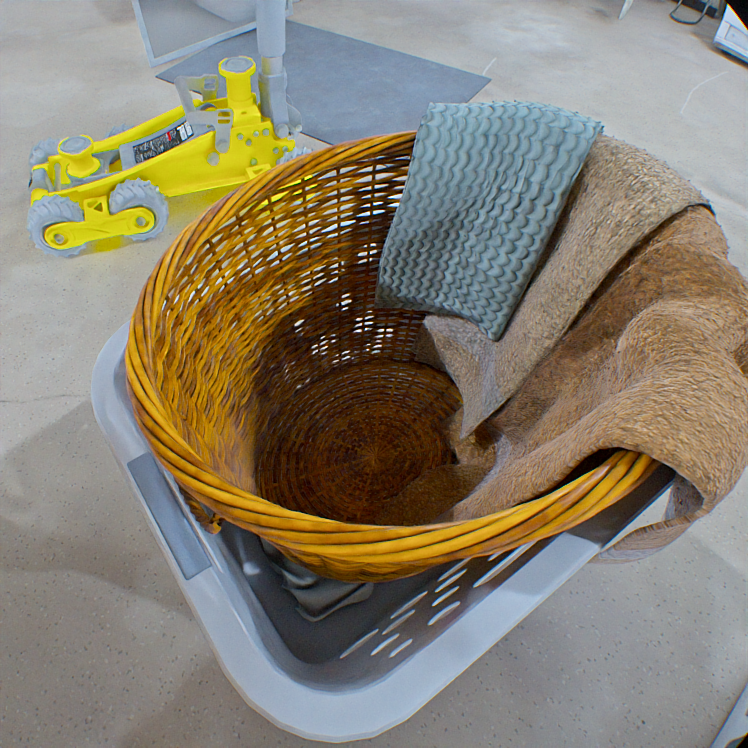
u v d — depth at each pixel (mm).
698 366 313
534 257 506
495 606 370
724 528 720
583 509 281
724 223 1101
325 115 1390
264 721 611
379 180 546
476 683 625
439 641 358
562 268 467
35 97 1543
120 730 611
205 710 620
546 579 379
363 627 660
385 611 670
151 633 672
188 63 1608
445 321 660
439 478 640
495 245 523
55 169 1122
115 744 602
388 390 743
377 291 626
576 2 1839
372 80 1499
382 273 604
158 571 719
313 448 701
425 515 623
